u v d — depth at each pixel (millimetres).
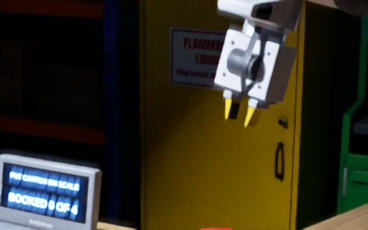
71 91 3034
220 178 2811
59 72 3040
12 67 3106
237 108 1223
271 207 2754
